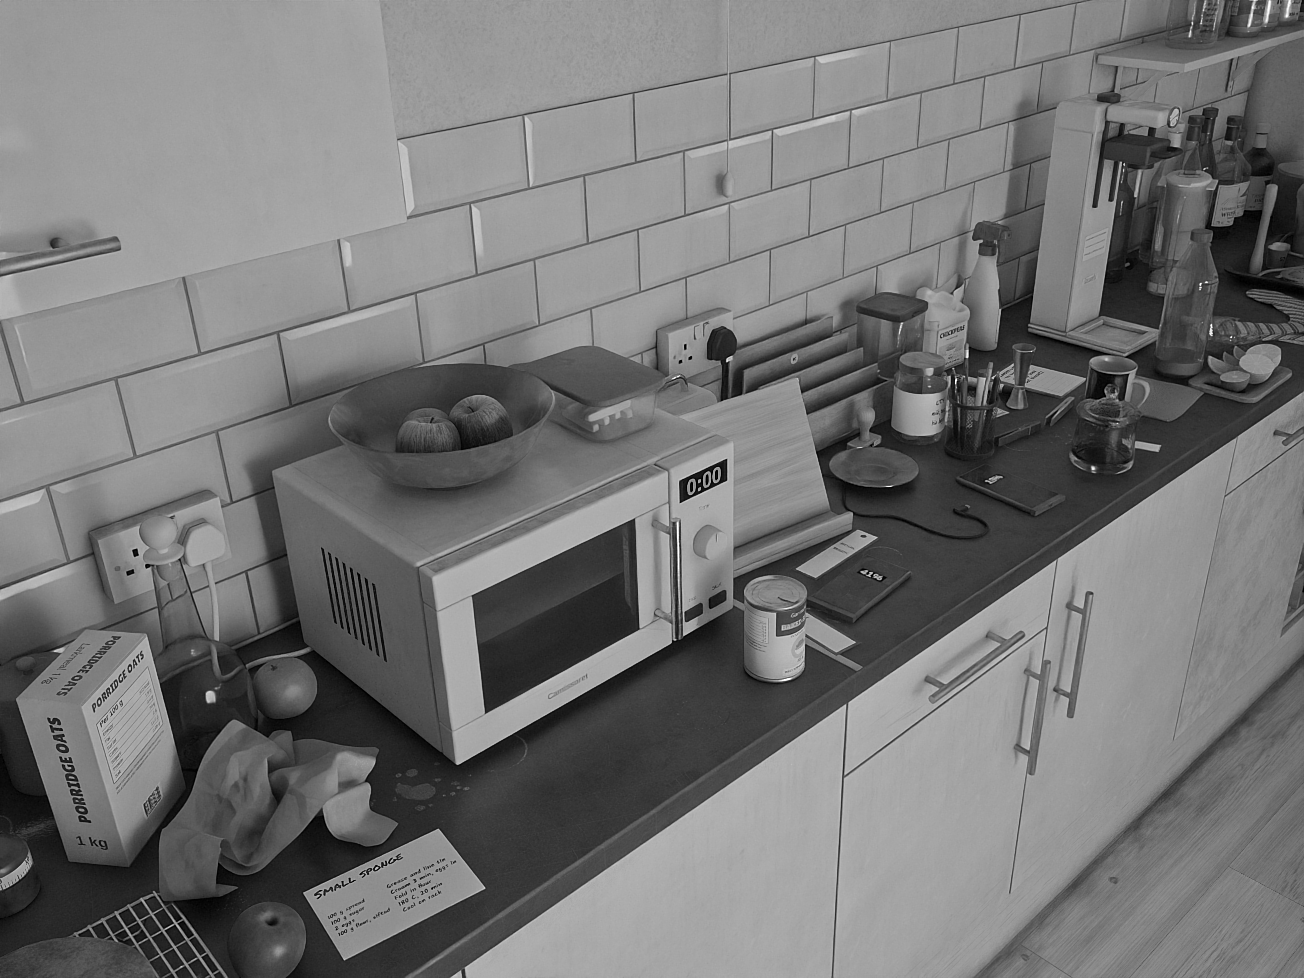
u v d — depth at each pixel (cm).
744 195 202.8
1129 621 219.1
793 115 204.3
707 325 201.4
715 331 202.7
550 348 184.5
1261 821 258.8
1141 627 224.1
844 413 212.1
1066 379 233.6
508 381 154.2
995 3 233.6
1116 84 270.8
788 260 215.5
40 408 136.7
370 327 161.9
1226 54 260.7
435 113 159.2
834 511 192.3
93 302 136.9
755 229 207.1
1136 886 243.9
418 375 155.2
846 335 222.7
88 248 98.3
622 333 193.7
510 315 177.2
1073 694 202.5
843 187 219.3
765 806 154.4
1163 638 233.9
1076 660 199.7
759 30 193.8
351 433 145.7
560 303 183.0
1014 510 191.2
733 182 195.3
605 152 179.5
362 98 114.5
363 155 116.4
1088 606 194.5
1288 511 260.7
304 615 158.6
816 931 175.1
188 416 148.7
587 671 149.9
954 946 212.3
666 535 151.7
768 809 155.1
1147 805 263.1
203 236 108.4
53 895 126.4
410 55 154.1
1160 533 215.5
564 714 149.7
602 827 132.6
